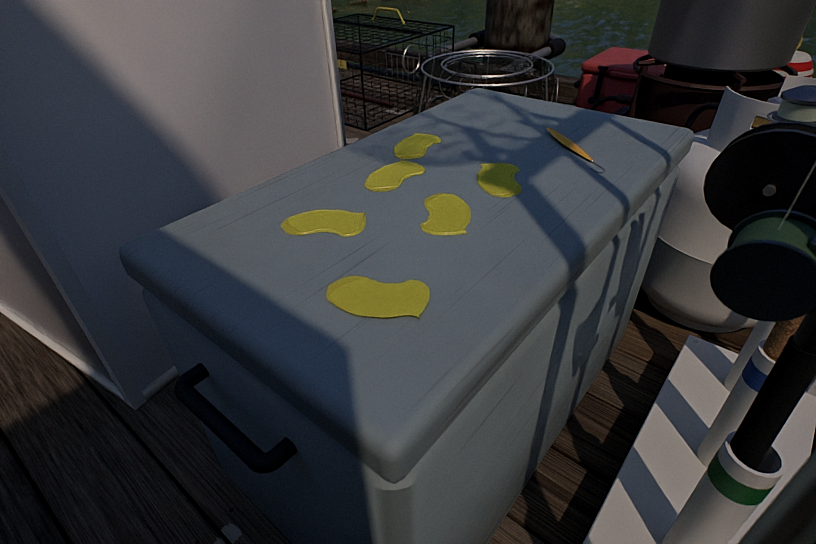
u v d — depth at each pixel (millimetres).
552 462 787
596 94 1635
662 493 661
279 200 610
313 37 998
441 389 365
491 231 538
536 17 2266
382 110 2199
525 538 694
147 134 767
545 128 782
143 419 876
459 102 899
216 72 836
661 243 954
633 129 767
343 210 580
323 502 478
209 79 828
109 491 770
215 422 468
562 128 780
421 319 425
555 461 788
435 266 488
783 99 575
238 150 924
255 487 669
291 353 397
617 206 579
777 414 422
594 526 628
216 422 467
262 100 936
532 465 733
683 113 1140
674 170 775
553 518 716
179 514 737
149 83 746
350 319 428
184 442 836
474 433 438
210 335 454
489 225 548
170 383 942
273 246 525
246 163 950
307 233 543
